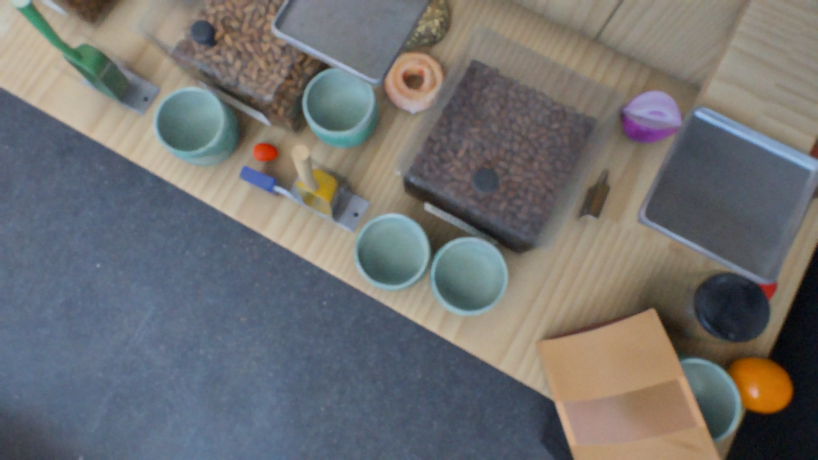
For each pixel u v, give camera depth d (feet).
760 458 2.021
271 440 4.480
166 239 4.835
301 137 2.216
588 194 2.076
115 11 2.352
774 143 1.277
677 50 2.046
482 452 4.411
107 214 4.897
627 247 2.088
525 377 2.008
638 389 1.720
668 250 2.081
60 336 4.700
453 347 4.577
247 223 2.155
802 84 1.339
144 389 4.592
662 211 1.278
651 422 1.685
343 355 4.593
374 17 1.398
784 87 1.339
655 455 1.667
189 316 4.697
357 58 1.378
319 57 1.372
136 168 4.972
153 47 2.314
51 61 2.316
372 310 4.658
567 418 1.907
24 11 1.696
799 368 2.069
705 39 1.918
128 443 4.512
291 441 4.474
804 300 2.238
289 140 2.215
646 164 2.149
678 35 1.969
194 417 4.535
